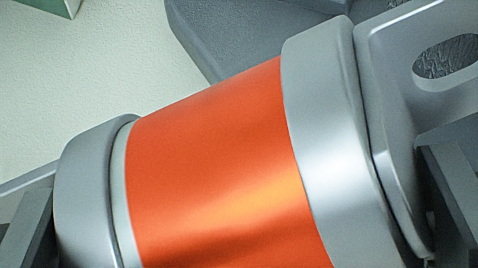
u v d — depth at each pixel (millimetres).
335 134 124
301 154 125
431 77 346
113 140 146
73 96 380
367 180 122
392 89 146
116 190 139
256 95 134
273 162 129
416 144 339
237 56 354
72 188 141
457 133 339
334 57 128
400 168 129
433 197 141
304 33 138
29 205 147
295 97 128
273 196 128
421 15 136
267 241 130
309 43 133
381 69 141
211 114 137
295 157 126
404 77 145
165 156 137
